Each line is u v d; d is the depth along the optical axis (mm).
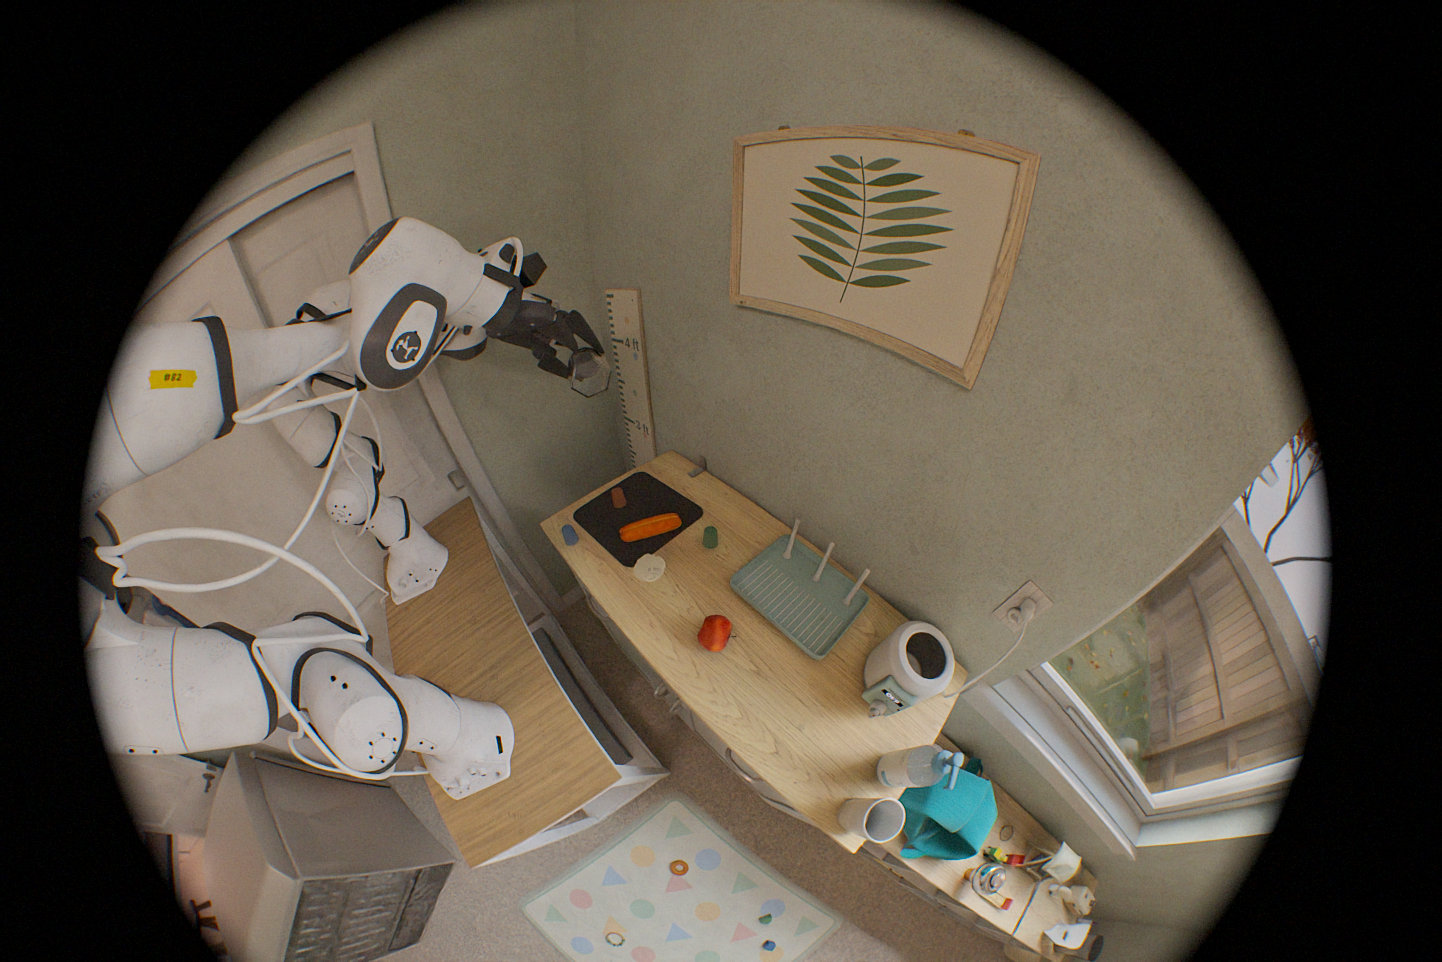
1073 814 336
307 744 655
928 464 434
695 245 443
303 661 145
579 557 731
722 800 1129
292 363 94
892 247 238
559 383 907
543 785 429
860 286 316
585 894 830
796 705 539
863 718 517
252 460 238
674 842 1010
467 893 712
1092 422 178
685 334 646
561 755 465
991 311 205
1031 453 280
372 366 150
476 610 624
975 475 375
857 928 697
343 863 282
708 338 609
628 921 767
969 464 375
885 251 249
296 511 425
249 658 78
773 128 163
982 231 137
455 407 701
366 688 175
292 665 138
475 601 637
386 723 178
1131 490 161
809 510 721
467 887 733
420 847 684
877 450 498
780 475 725
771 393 595
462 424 752
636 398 952
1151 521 143
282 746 477
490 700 510
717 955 669
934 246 198
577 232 551
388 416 580
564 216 486
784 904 820
